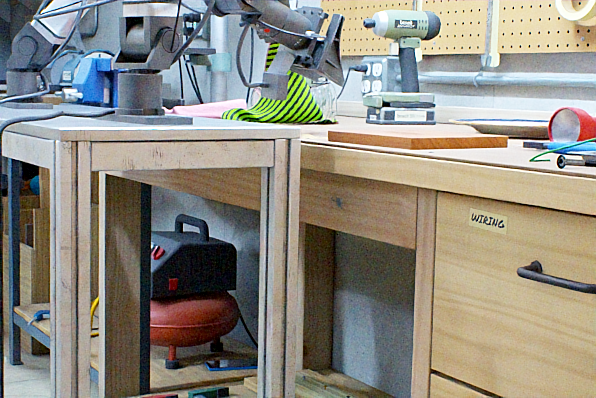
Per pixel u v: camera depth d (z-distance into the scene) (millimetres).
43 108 1938
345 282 2694
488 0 2125
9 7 5145
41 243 3701
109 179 2395
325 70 1731
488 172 1211
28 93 1991
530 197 1153
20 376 3465
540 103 2068
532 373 1211
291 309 1471
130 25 1501
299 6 2840
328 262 2719
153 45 1470
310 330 2713
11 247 3546
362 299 2630
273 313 1458
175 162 1363
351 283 2670
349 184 1524
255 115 2091
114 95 2263
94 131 1303
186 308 2839
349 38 2594
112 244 2415
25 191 4400
